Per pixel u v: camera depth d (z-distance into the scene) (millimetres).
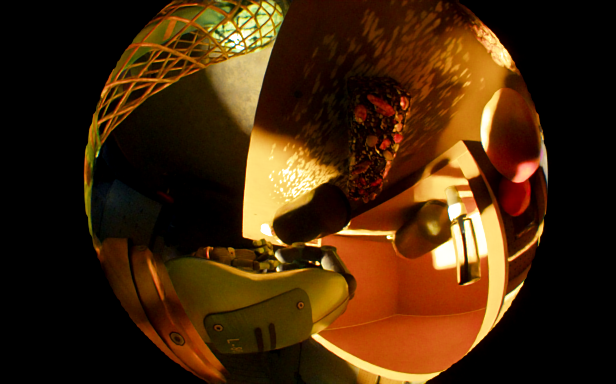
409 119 113
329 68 88
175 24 147
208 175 1842
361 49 74
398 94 69
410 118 112
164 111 960
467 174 105
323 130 134
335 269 86
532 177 114
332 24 63
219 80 810
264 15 399
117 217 2284
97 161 829
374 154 106
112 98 97
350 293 72
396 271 388
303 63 86
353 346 156
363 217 256
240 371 1233
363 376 355
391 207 217
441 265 274
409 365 65
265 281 50
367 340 174
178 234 3307
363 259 366
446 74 72
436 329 142
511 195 108
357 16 56
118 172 2220
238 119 1097
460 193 171
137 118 950
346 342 174
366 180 132
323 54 80
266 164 181
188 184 2145
